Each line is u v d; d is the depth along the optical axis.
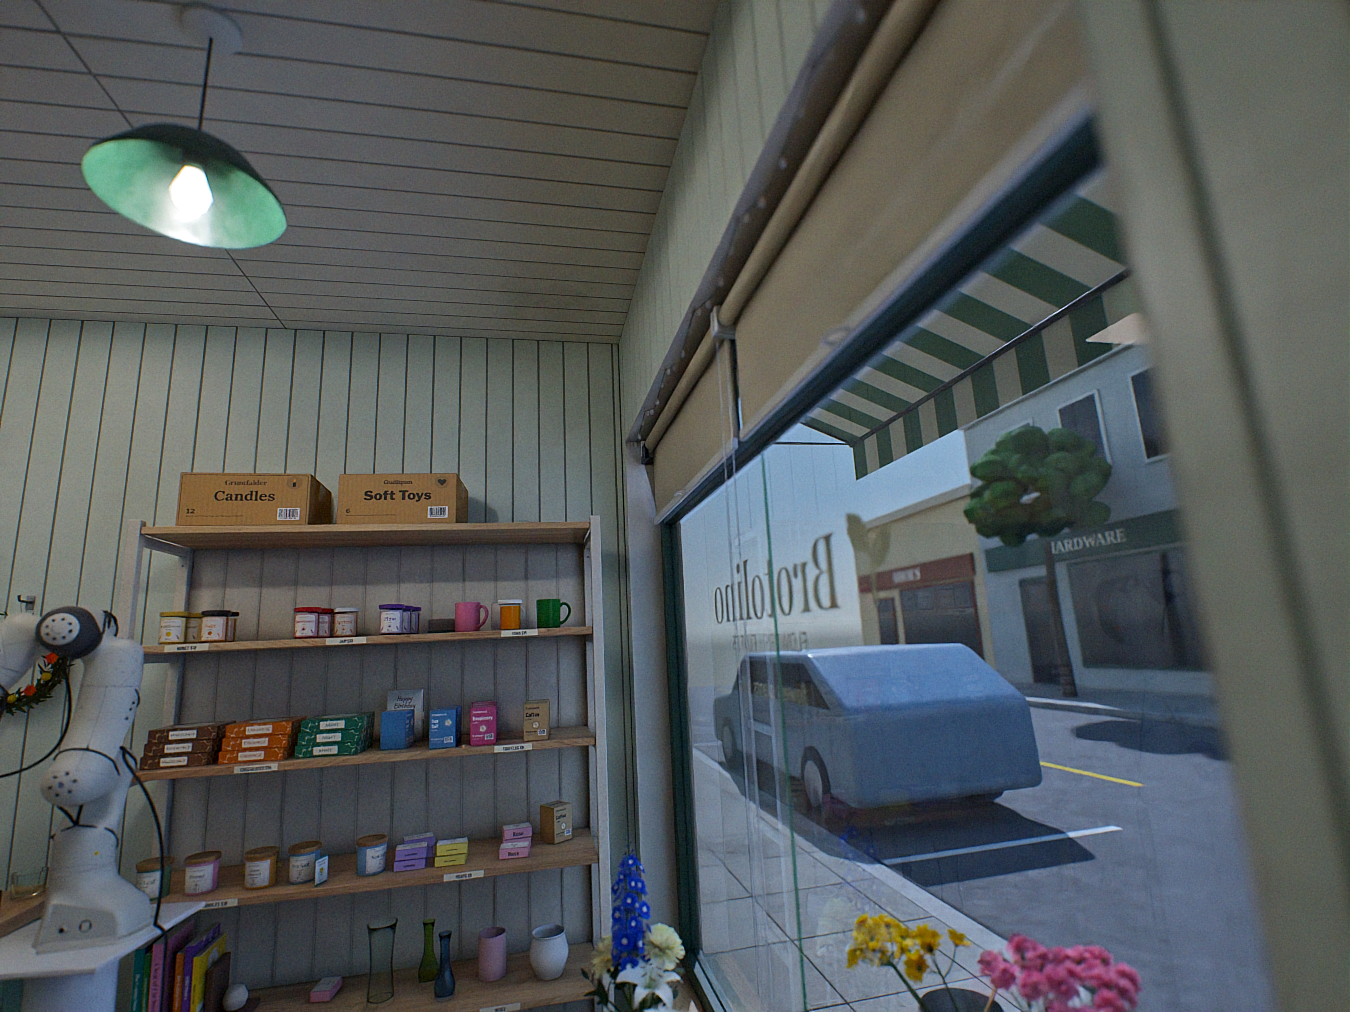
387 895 2.106
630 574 2.408
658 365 1.869
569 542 2.456
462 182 1.713
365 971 2.050
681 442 2.022
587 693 2.341
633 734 2.356
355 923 2.071
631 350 2.350
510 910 2.174
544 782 2.279
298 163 1.611
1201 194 0.356
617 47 1.344
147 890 1.748
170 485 2.227
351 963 2.044
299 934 2.032
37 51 1.269
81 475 2.174
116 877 1.437
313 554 2.268
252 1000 1.875
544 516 2.485
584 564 2.434
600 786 2.007
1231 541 0.342
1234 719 0.340
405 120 1.500
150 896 1.748
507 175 1.698
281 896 1.774
